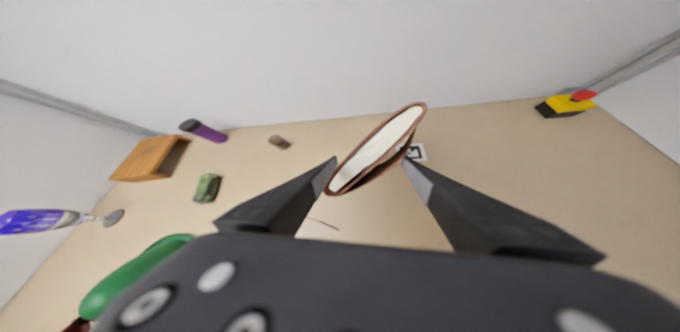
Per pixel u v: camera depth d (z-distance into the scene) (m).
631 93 0.366
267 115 0.582
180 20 0.287
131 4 0.265
